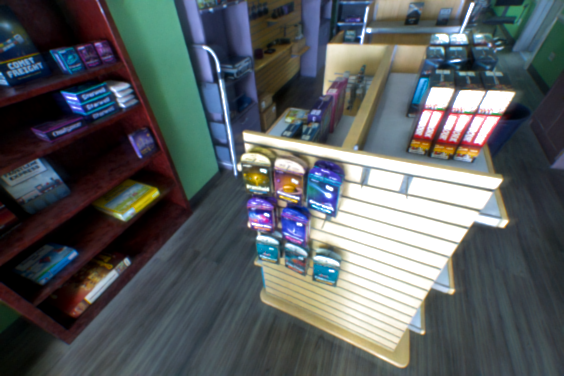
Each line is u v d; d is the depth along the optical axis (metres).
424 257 0.959
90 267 1.883
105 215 1.918
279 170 0.873
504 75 0.921
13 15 1.250
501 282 1.890
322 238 1.133
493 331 1.665
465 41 1.247
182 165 2.285
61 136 1.409
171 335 1.694
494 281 1.895
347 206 0.958
